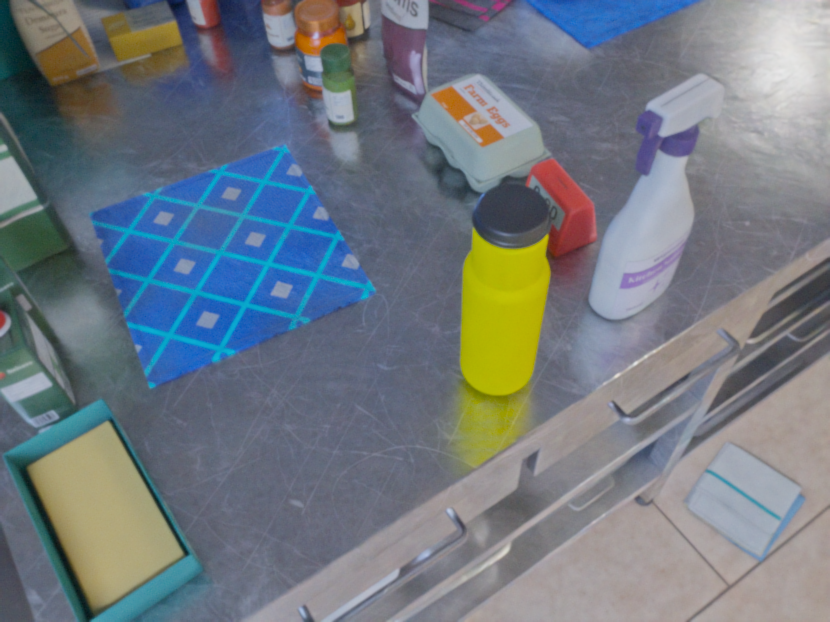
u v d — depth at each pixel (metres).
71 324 0.833
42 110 1.057
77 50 1.061
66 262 0.887
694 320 0.808
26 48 1.090
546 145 0.980
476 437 0.735
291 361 0.794
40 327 0.798
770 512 1.588
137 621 0.642
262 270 0.865
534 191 0.598
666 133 0.614
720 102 0.643
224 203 0.931
